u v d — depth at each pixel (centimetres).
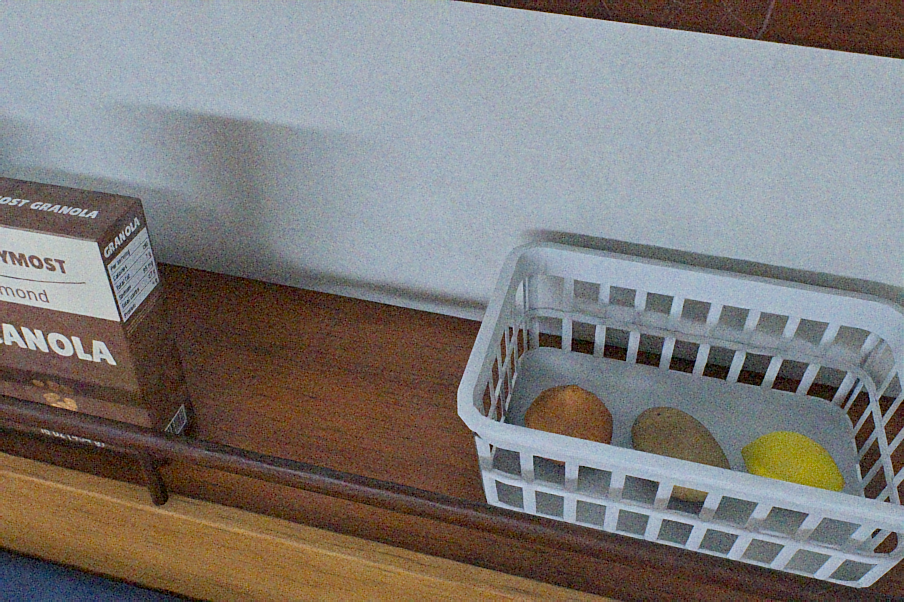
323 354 79.4
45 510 67.0
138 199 58.1
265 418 72.6
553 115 68.3
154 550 66.4
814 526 54.2
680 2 26.8
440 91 69.6
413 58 68.4
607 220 73.1
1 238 55.8
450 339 81.5
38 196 58.0
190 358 78.5
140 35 73.8
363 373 77.4
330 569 61.3
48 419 59.4
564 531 52.6
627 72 64.5
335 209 80.1
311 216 81.4
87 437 59.0
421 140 72.9
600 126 67.8
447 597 59.5
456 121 70.9
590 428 65.9
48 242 54.9
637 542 52.1
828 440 71.5
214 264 88.8
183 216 85.7
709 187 68.6
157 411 65.5
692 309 76.5
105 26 74.1
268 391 75.3
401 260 81.8
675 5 26.9
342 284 85.8
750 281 68.5
